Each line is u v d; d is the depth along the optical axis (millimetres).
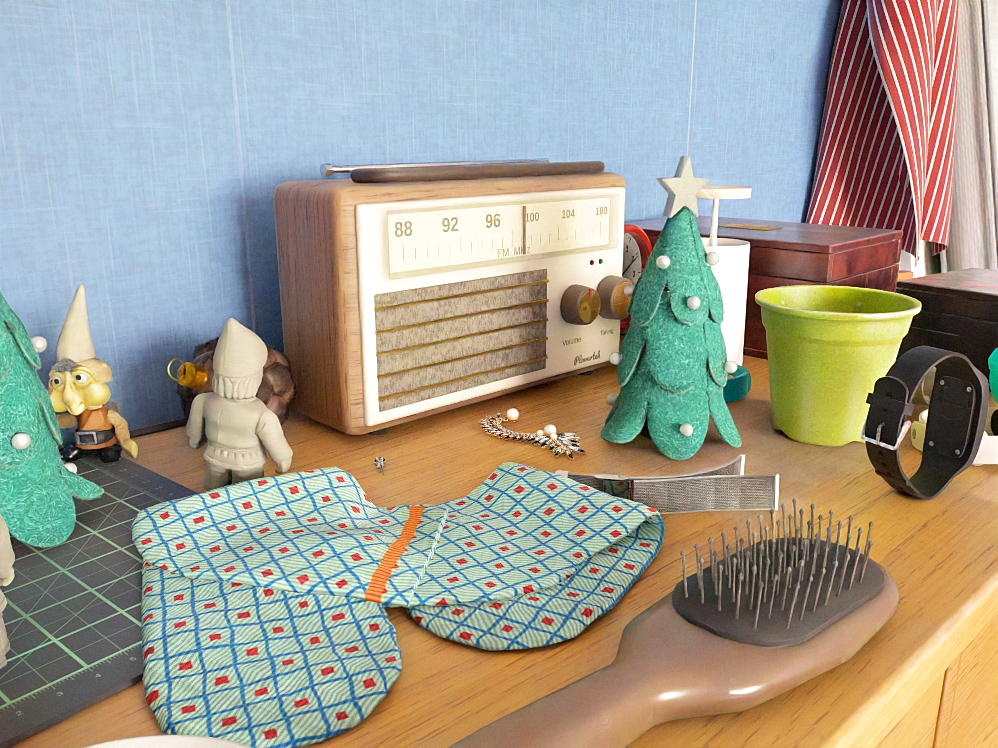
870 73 1078
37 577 356
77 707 276
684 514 421
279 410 501
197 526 375
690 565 372
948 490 450
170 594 335
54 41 491
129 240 542
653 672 268
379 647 306
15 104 483
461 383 554
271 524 377
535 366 600
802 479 464
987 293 594
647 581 358
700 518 417
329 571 340
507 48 726
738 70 967
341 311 491
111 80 516
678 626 294
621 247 641
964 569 368
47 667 296
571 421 558
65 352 462
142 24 521
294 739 260
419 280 514
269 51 581
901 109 997
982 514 421
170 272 564
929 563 373
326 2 602
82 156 513
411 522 394
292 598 332
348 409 507
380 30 637
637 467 481
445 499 439
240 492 395
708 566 335
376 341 501
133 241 544
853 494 445
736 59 960
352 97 632
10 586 349
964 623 335
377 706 280
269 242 609
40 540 375
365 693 279
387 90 652
